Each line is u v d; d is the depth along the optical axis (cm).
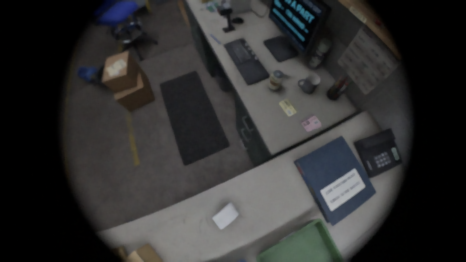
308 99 90.0
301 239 57.8
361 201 58.3
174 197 152.5
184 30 250.3
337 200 58.9
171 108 191.3
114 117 188.1
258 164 131.3
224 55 103.7
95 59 231.3
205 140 175.1
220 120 185.4
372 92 75.2
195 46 226.3
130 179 158.8
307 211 62.4
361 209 61.6
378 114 76.2
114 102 196.8
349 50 78.0
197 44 195.4
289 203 63.9
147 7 285.6
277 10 90.8
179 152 170.5
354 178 62.1
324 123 84.0
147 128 181.9
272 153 77.9
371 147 66.7
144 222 60.7
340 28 77.3
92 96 201.6
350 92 89.0
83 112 191.6
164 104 194.5
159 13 273.9
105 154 169.2
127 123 184.6
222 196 65.3
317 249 55.9
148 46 237.2
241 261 50.8
